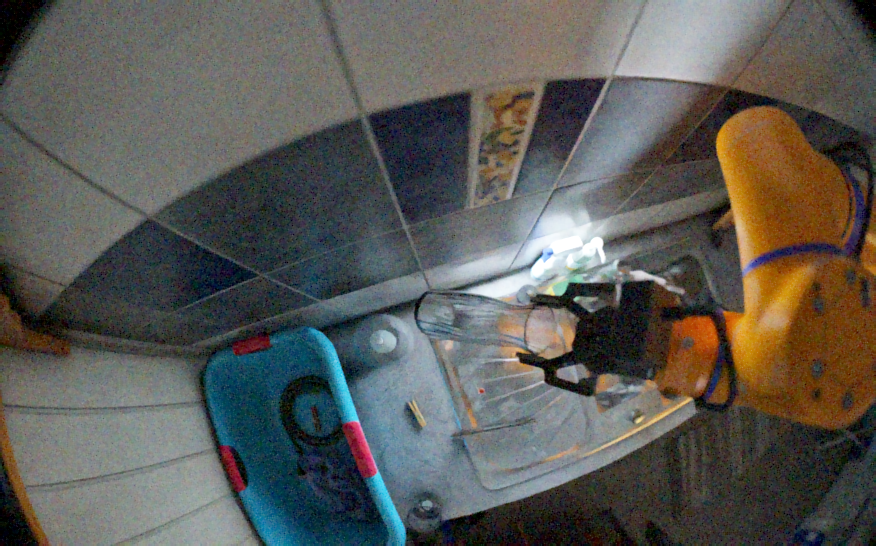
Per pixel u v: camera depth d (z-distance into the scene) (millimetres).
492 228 471
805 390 75
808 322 81
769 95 207
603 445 690
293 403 737
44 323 177
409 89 175
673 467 1434
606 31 144
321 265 406
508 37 147
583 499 1432
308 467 669
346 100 167
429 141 235
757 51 135
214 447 518
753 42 123
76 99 53
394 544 473
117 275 214
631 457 1479
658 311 201
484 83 185
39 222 86
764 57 138
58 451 129
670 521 1325
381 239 391
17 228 64
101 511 151
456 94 191
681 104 238
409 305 797
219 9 71
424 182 294
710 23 118
